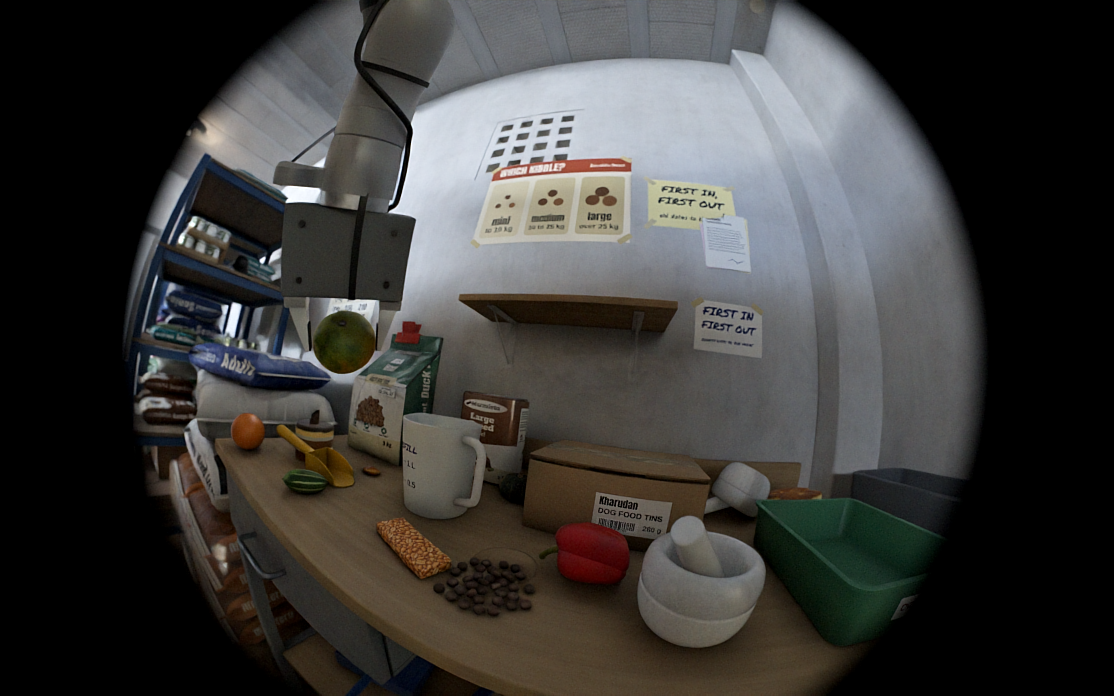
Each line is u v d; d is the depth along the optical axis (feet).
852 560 0.626
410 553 0.763
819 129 1.762
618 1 2.038
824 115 1.572
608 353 2.439
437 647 0.426
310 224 0.538
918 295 1.001
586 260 2.634
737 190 2.357
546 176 2.941
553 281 2.680
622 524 1.122
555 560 0.972
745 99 2.491
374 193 0.589
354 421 1.858
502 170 3.136
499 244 2.918
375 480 1.405
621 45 2.895
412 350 2.304
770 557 0.820
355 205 0.571
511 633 0.535
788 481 1.771
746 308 2.181
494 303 2.136
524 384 2.579
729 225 2.321
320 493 1.010
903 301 1.174
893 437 1.211
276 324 3.829
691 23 2.127
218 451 0.908
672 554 0.734
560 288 2.650
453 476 1.203
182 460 1.370
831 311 1.716
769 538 0.880
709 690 0.302
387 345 3.100
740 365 2.132
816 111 1.676
